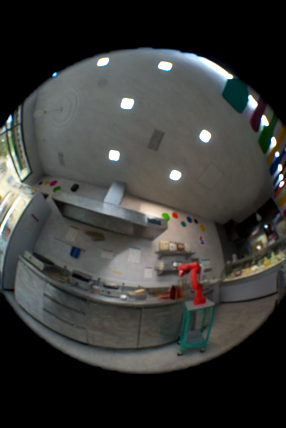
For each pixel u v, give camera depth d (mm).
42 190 1532
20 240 486
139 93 625
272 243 618
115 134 1269
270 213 1413
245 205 2211
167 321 539
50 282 431
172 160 1636
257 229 2038
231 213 2687
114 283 912
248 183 1526
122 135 1292
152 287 1271
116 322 440
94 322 358
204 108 652
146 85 482
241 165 1249
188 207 2699
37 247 882
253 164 1051
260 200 1791
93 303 504
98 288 873
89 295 569
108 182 2199
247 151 912
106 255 1425
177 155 1533
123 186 2088
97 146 1439
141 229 1796
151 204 2522
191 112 799
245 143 803
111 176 2052
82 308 428
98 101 668
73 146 1344
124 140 1374
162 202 2637
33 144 781
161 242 1732
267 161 635
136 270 1432
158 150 1505
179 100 661
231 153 1151
